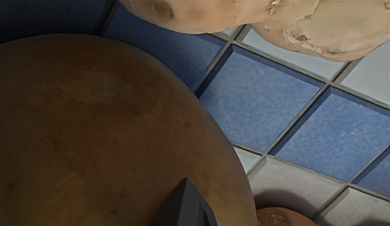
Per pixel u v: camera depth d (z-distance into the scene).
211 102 0.197
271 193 0.229
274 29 0.145
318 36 0.141
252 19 0.139
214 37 0.182
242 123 0.204
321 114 0.203
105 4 0.171
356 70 0.192
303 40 0.143
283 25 0.142
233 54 0.185
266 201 0.232
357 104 0.201
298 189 0.229
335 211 0.237
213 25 0.136
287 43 0.147
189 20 0.133
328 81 0.197
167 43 0.180
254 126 0.205
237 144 0.213
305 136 0.210
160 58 0.184
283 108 0.201
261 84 0.193
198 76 0.189
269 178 0.224
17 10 0.170
